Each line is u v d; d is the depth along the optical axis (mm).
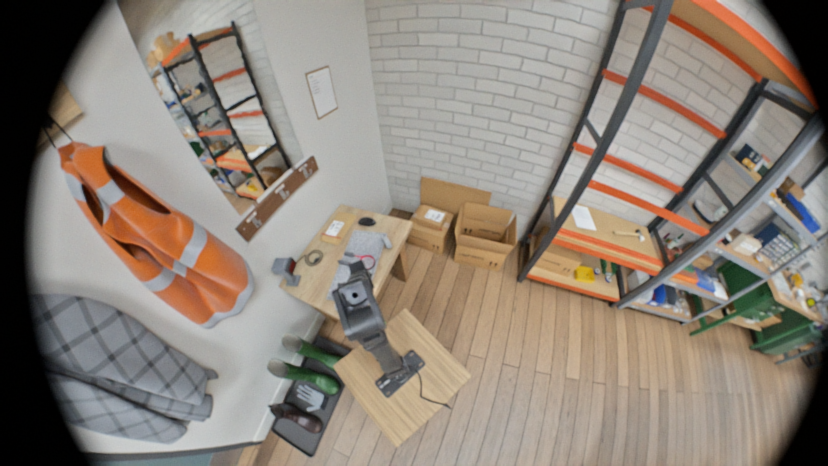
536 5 594
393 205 2017
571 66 749
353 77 964
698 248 758
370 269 962
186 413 357
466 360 1244
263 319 848
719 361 974
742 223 744
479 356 1258
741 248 617
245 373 748
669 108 648
